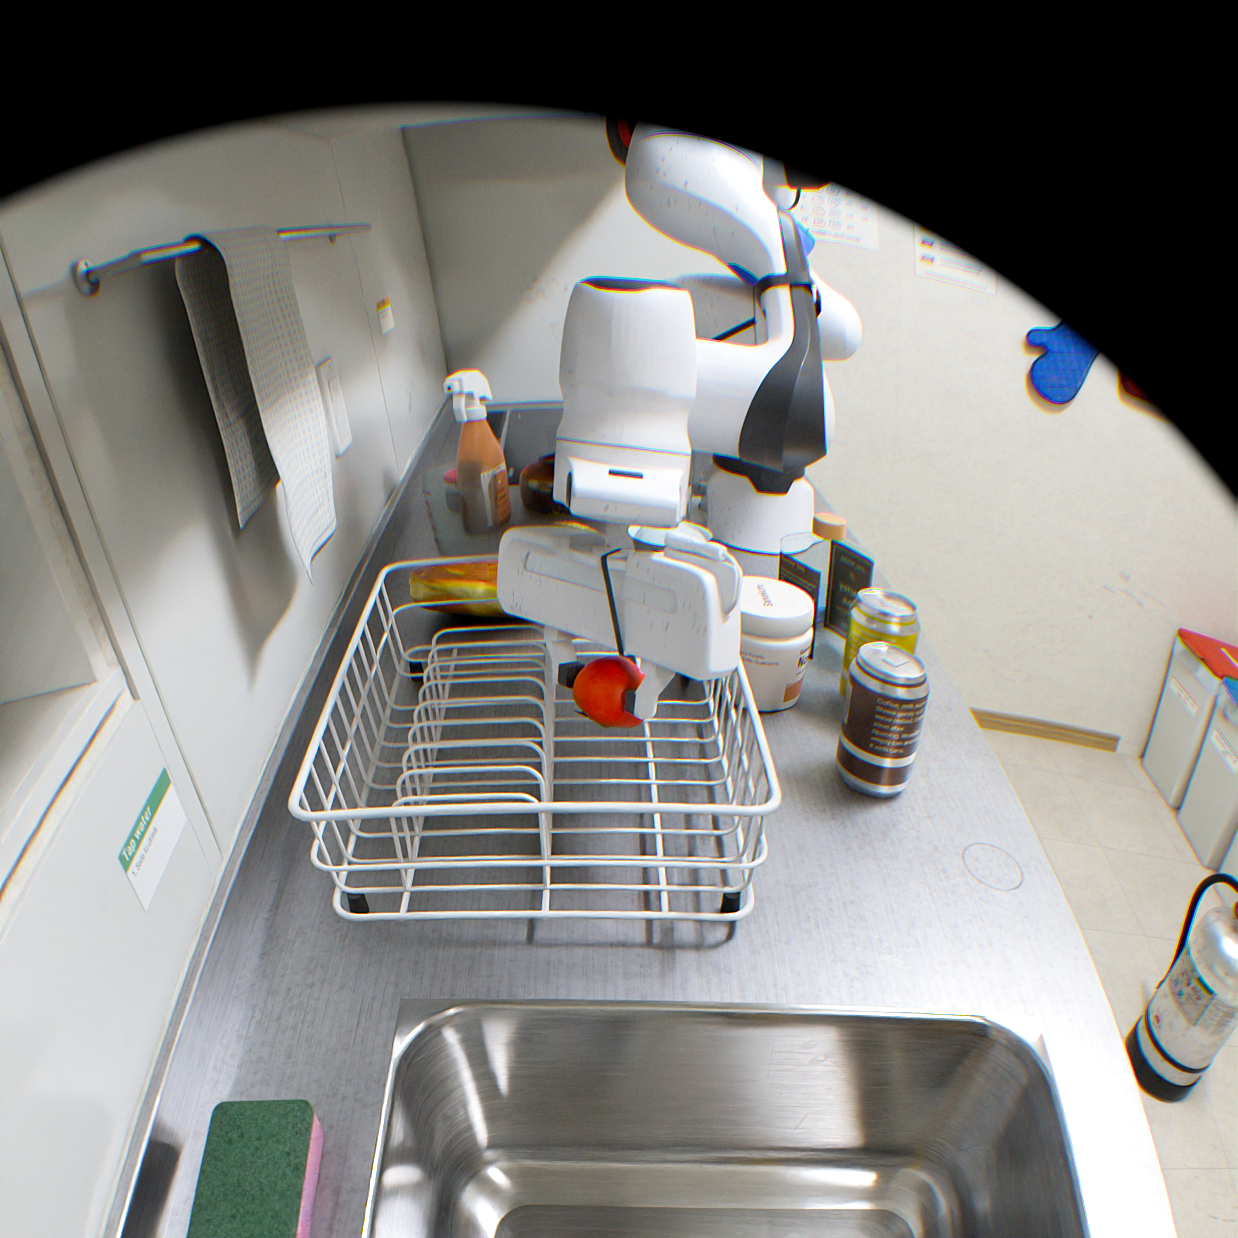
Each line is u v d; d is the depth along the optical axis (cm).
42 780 38.3
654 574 47.9
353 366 82.0
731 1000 55.6
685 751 70.2
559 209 106.5
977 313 102.2
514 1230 70.1
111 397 37.6
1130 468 118.6
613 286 35.4
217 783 60.0
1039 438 123.7
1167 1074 128.3
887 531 160.0
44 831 40.9
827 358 68.5
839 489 154.2
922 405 128.5
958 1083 57.1
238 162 41.8
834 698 73.0
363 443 89.3
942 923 56.8
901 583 171.0
